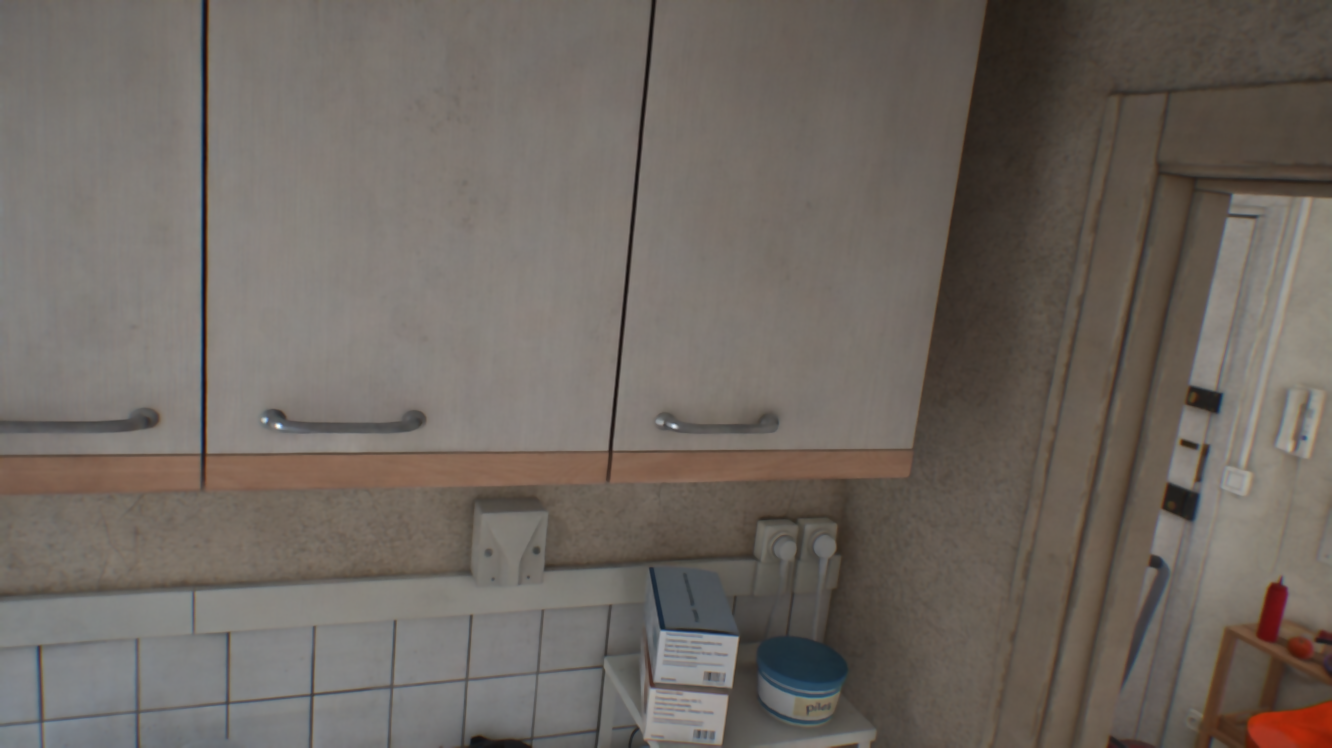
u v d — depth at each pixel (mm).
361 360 854
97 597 1122
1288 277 2986
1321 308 2898
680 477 999
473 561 1280
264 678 1230
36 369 763
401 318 858
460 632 1316
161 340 791
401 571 1272
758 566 1451
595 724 1432
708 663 1168
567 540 1351
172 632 1163
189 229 779
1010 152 1176
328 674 1261
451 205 850
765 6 913
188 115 760
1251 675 3083
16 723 1135
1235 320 3162
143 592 1144
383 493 1238
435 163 837
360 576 1253
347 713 1283
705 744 1183
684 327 962
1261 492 3064
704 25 896
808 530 1458
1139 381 1017
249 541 1190
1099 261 1024
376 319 850
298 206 805
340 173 811
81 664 1145
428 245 851
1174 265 996
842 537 1514
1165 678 3366
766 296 988
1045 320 1116
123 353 783
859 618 1464
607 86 876
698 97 911
